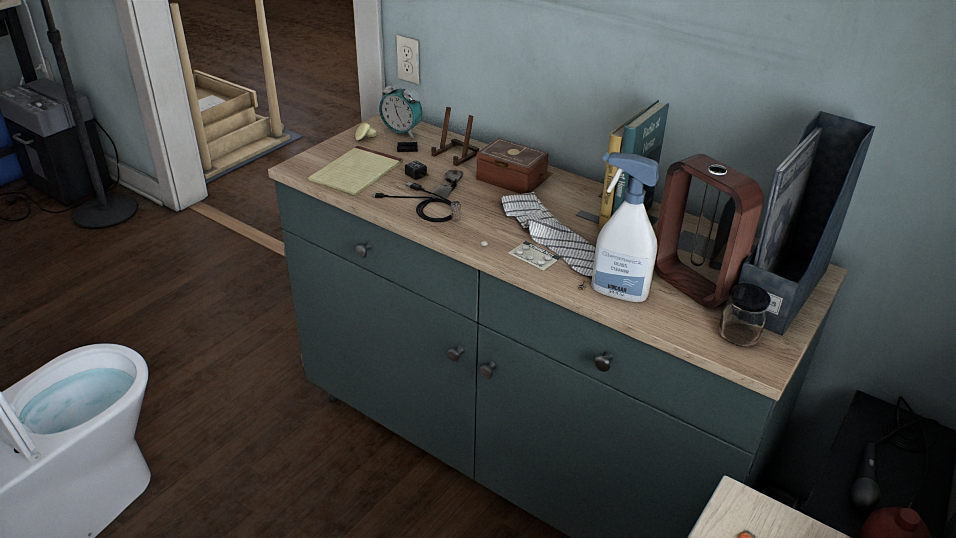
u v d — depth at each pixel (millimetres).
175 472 1971
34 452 1559
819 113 1302
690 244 1502
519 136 1814
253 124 3407
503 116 1814
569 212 1595
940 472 1372
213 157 3287
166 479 1952
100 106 3016
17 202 3052
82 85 3027
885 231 1397
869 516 1257
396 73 1956
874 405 1510
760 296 1229
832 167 1341
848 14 1261
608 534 1626
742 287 1248
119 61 2762
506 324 1501
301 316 1966
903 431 1454
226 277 2660
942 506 1310
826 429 1681
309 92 3965
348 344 1892
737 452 1299
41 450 1600
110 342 2376
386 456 2029
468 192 1655
